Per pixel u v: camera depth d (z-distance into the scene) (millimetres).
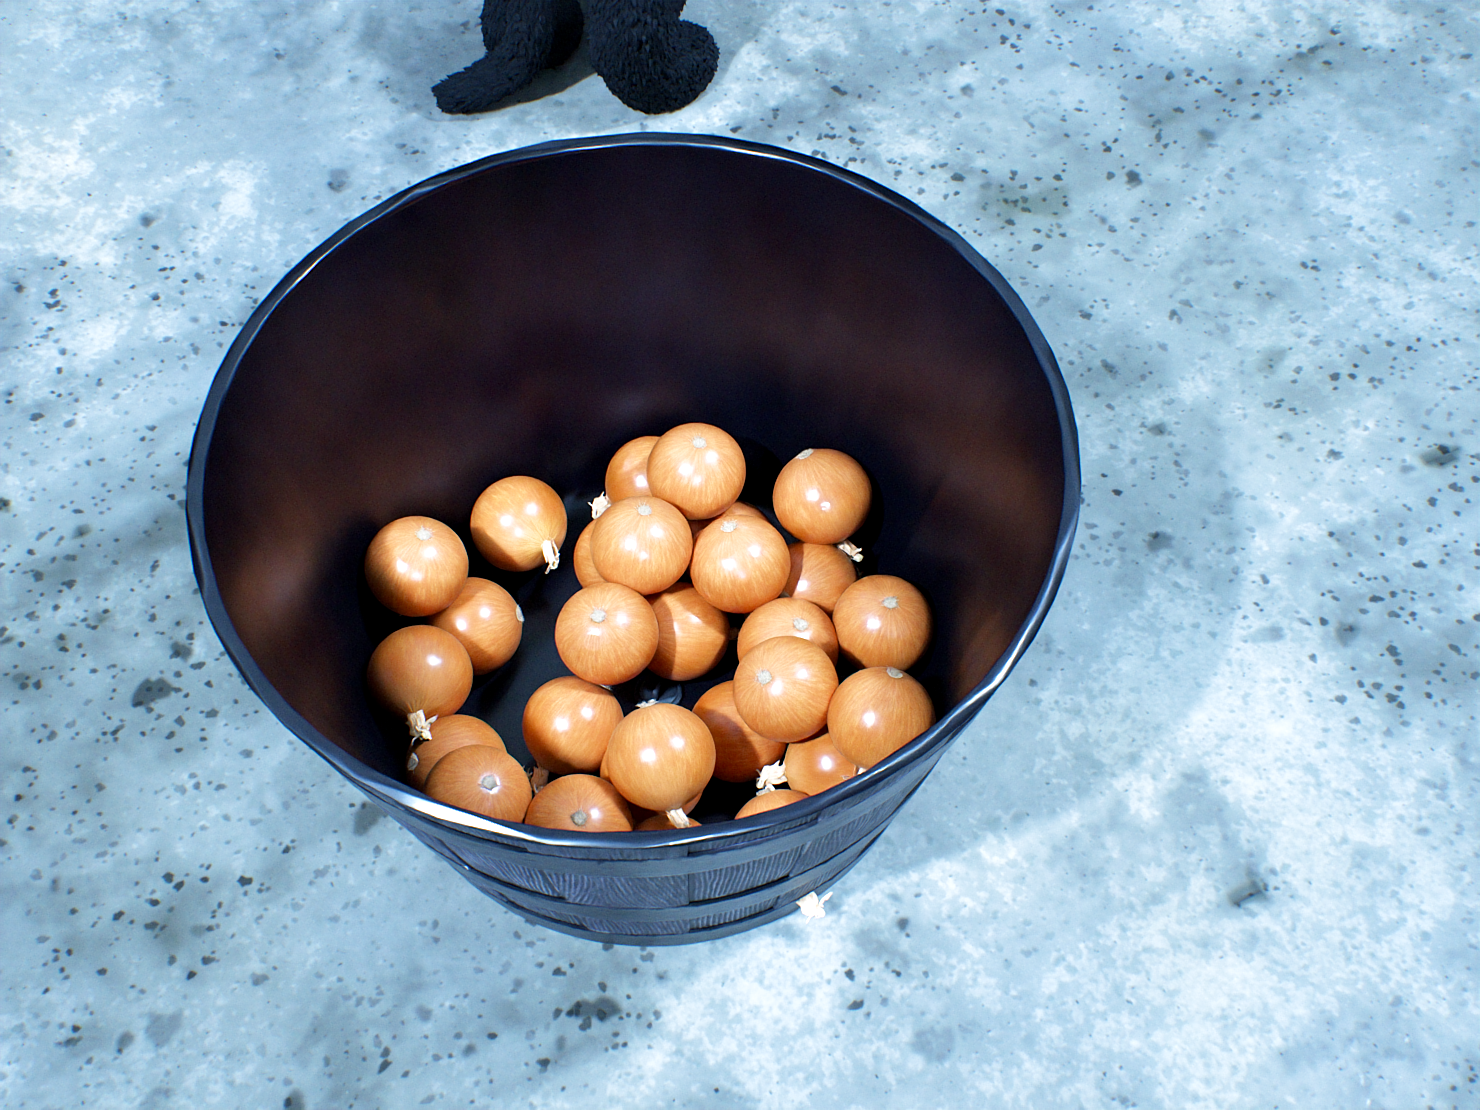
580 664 1516
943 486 1539
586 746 1522
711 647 1572
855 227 1498
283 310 1431
